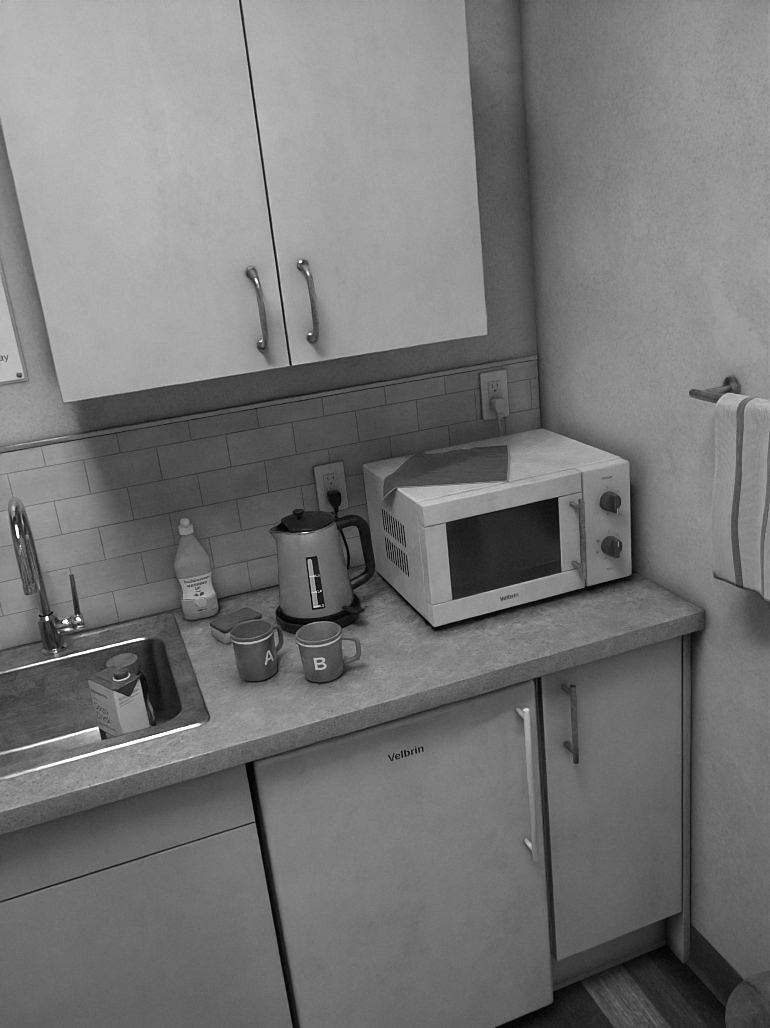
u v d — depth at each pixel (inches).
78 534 74.99
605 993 79.32
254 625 67.16
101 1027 62.03
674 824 76.24
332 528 71.79
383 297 65.37
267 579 81.93
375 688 62.95
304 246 62.44
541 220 79.97
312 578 71.17
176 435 75.62
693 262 62.27
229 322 62.05
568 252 76.90
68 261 57.54
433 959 70.78
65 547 74.90
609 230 70.71
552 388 84.23
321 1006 68.14
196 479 77.20
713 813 73.62
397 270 65.20
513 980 74.44
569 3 69.57
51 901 58.21
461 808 67.74
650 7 61.10
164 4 55.57
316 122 60.53
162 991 62.97
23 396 70.93
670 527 71.14
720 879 74.62
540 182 78.83
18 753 72.34
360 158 62.17
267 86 58.87
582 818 72.40
